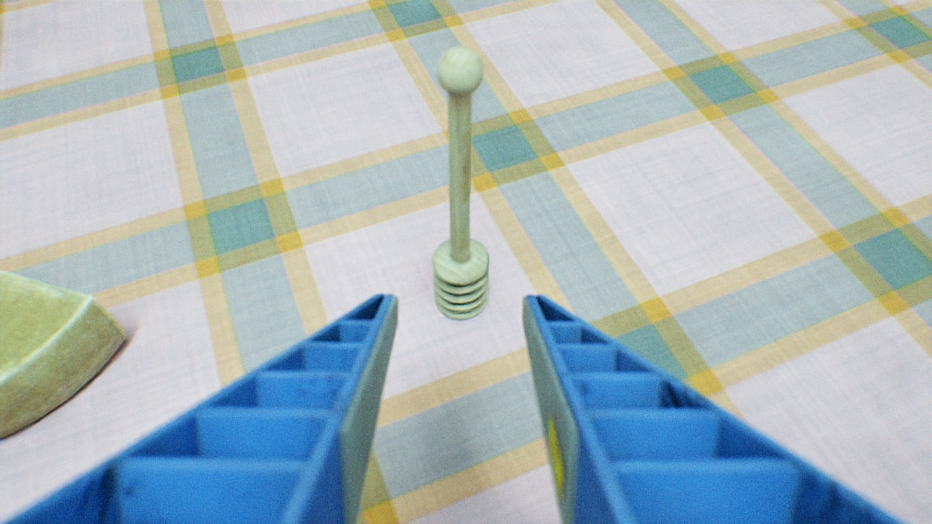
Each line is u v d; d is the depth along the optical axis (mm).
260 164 306
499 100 332
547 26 370
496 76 343
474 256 240
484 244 276
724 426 98
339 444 94
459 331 251
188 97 335
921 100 331
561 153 309
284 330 252
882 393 234
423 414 231
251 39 365
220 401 103
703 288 262
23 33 371
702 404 103
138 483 82
